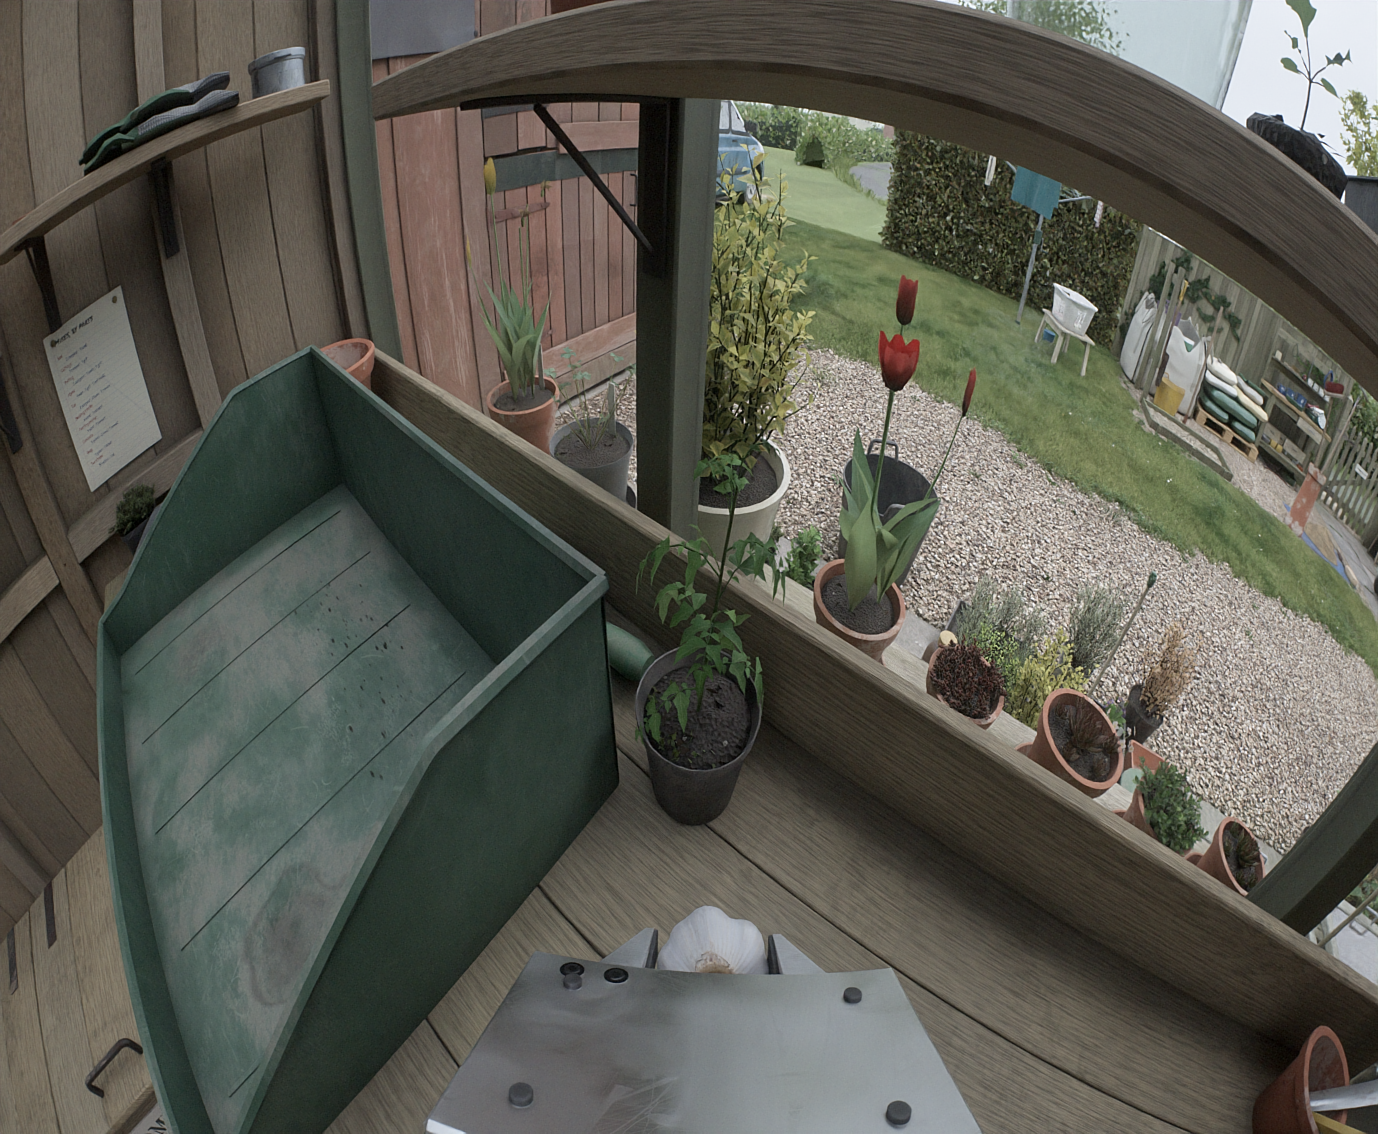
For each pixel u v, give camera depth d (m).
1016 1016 0.275
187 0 0.287
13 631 0.294
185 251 0.439
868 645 0.619
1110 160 0.071
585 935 0.314
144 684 0.357
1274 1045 0.191
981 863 0.349
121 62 0.242
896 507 1.692
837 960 0.312
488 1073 0.095
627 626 0.505
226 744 0.345
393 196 1.557
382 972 0.213
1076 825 0.282
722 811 0.381
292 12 0.438
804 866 0.358
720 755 0.333
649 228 0.360
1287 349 3.653
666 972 0.150
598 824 0.369
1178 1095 0.203
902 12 0.082
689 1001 0.135
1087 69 0.065
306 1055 0.171
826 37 0.094
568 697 0.293
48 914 0.275
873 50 0.089
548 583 0.321
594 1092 0.096
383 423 0.417
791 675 0.397
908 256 6.961
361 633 0.457
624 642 0.435
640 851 0.359
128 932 0.180
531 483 0.522
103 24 0.187
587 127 2.148
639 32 0.118
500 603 0.387
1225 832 0.440
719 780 0.336
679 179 0.335
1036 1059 0.252
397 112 0.199
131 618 0.379
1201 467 3.365
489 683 0.229
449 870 0.243
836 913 0.335
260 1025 0.213
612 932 0.317
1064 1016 0.269
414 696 0.418
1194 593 2.134
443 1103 0.082
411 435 0.380
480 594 0.409
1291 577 2.375
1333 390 2.276
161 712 0.344
